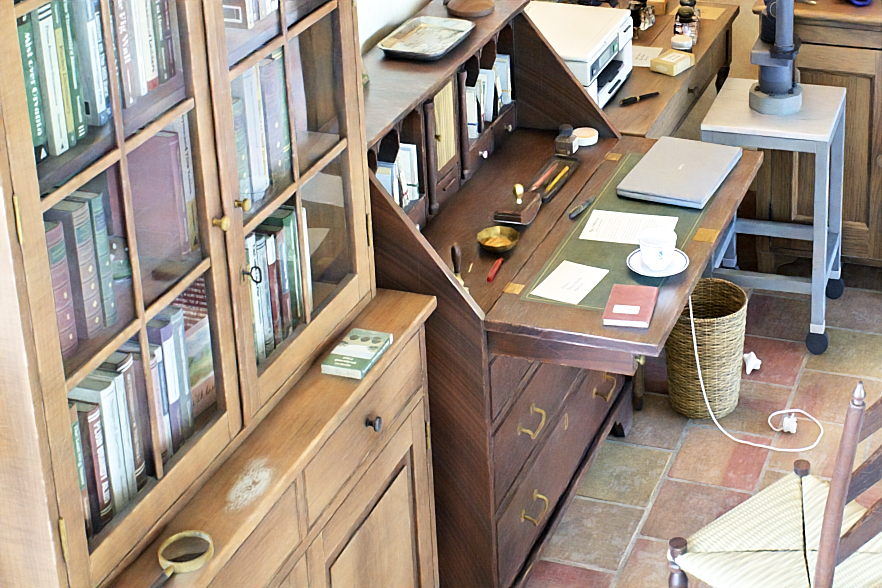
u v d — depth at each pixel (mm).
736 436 4519
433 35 3974
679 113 4769
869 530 3036
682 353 4521
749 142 4749
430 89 3671
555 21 4582
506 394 3585
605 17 4610
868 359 4890
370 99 3603
